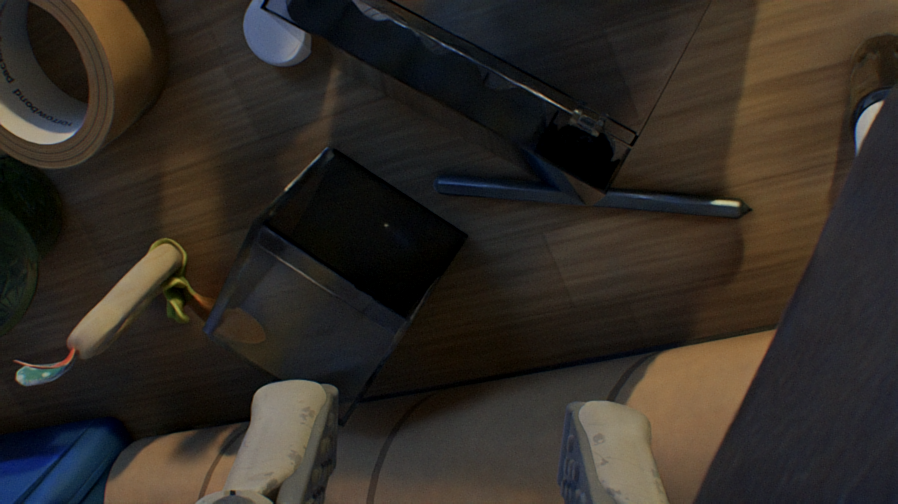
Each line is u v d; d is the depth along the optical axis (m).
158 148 0.565
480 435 0.492
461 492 0.490
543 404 0.484
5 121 0.532
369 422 0.534
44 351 0.682
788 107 0.442
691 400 0.445
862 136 0.350
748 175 0.464
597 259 0.511
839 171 0.448
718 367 0.449
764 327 0.491
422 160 0.515
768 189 0.464
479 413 0.500
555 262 0.519
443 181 0.508
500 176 0.506
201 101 0.541
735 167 0.464
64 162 0.527
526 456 0.476
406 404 0.534
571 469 0.170
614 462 0.161
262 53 0.503
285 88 0.520
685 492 0.442
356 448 0.526
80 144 0.518
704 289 0.499
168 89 0.544
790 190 0.460
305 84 0.515
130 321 0.596
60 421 0.713
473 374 0.571
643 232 0.495
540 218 0.510
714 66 0.444
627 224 0.496
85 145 0.517
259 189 0.556
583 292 0.522
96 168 0.587
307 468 0.156
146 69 0.516
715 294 0.499
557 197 0.492
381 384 0.596
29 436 0.717
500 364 0.561
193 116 0.547
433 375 0.580
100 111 0.503
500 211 0.515
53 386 0.697
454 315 0.555
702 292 0.500
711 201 0.468
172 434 0.628
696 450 0.438
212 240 0.584
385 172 0.526
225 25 0.513
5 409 0.730
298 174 0.543
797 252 0.474
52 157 0.528
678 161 0.472
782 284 0.484
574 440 0.172
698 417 0.440
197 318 0.618
